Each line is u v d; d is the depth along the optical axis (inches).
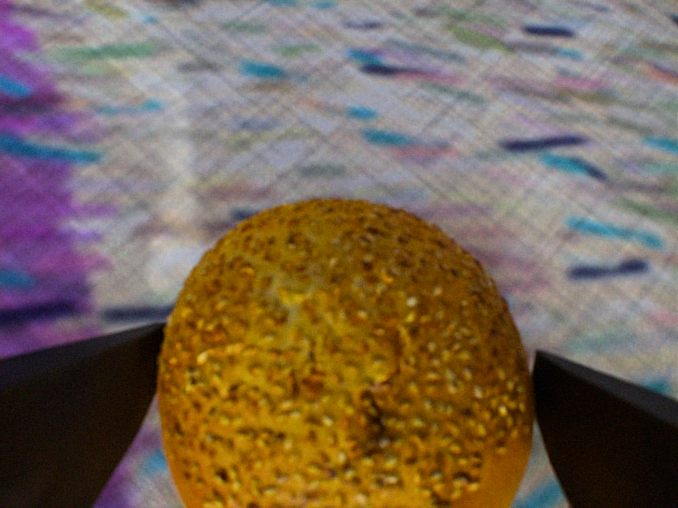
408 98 6.04
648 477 2.86
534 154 5.87
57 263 4.95
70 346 3.35
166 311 4.86
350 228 3.82
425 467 3.26
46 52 5.89
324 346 3.40
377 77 6.12
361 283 3.60
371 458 3.21
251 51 6.12
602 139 6.03
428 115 5.97
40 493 2.89
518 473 3.71
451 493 3.34
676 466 2.67
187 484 3.55
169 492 4.28
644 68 6.51
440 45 6.39
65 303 4.81
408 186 5.58
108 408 3.44
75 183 5.29
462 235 5.41
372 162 5.66
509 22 6.63
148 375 3.97
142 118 5.65
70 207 5.18
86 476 3.29
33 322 4.72
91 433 3.29
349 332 3.44
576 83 6.33
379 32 6.40
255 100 5.86
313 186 5.49
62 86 5.73
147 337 3.90
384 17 6.50
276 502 3.24
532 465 4.58
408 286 3.61
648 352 5.07
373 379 3.37
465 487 3.39
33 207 5.15
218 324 3.53
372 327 3.46
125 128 5.58
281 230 3.90
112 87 5.77
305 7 6.46
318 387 3.31
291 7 6.44
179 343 3.68
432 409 3.34
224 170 5.48
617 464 3.11
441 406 3.34
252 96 5.88
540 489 4.51
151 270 5.00
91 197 5.24
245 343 3.43
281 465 3.23
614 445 3.15
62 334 4.70
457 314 3.66
